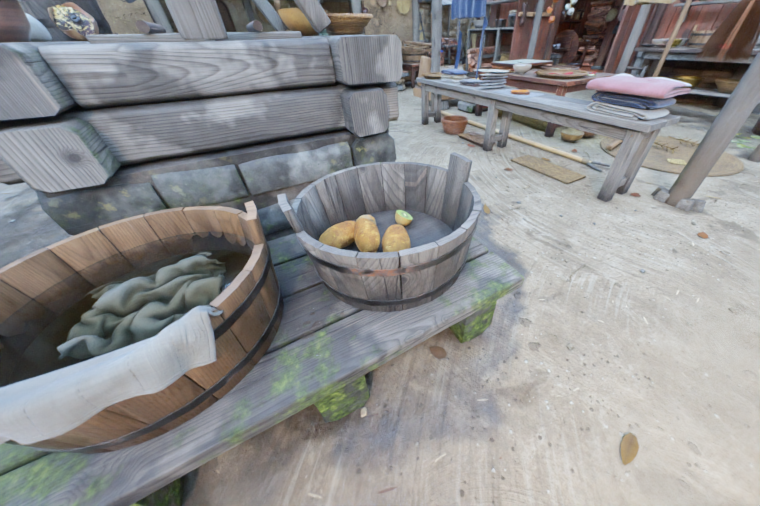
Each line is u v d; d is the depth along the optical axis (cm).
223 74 66.2
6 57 46.6
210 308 37.0
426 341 78.4
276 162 79.6
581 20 585.8
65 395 28.0
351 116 79.7
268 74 70.6
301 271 68.5
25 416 27.0
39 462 38.3
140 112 62.8
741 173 164.0
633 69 295.2
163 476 37.4
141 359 31.1
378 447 58.5
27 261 46.4
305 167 84.7
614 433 59.7
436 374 70.7
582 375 69.8
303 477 54.7
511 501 51.4
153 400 35.5
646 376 69.3
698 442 58.1
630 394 66.0
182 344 33.9
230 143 74.5
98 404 30.1
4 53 46.3
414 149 209.0
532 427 60.9
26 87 49.2
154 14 310.4
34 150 52.4
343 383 48.6
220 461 57.0
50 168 54.7
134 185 66.9
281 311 57.2
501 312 86.0
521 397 65.9
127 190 66.3
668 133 229.0
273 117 76.5
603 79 122.3
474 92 188.9
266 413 42.8
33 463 38.3
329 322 56.7
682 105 310.5
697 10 297.5
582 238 115.8
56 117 57.4
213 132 71.3
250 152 76.2
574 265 102.6
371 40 73.4
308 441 59.6
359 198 80.3
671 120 117.7
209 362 38.0
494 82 187.8
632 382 68.2
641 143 130.0
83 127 56.7
